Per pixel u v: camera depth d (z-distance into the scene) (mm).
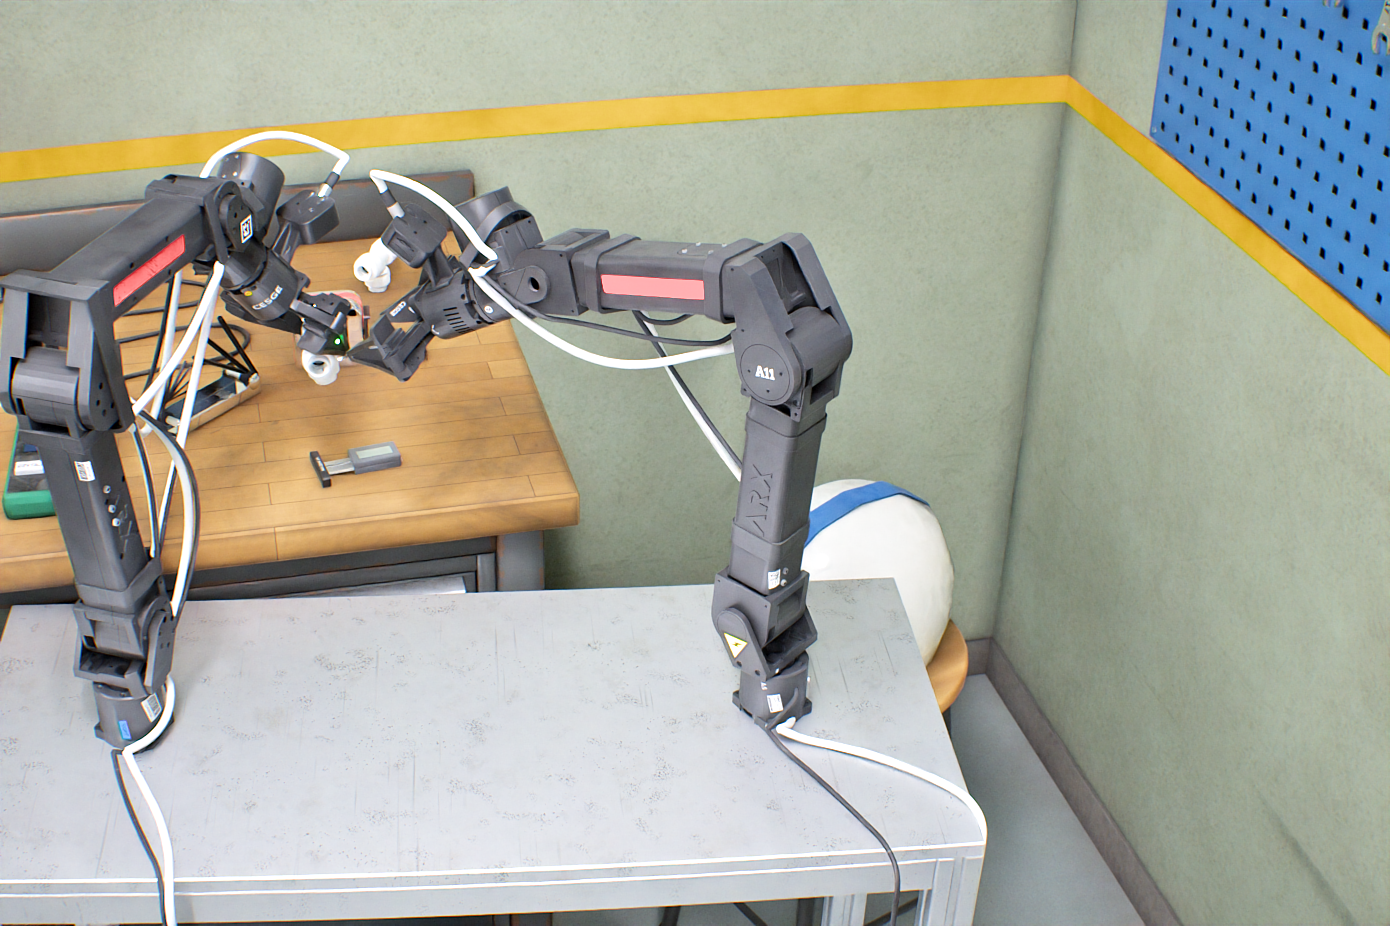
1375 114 1843
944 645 2257
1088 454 2651
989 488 2910
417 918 2173
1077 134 2566
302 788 1561
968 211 2639
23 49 2144
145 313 2180
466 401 2026
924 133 2555
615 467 2695
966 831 1549
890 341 2716
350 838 1511
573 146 2420
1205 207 2247
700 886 1526
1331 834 2105
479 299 1664
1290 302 2086
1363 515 1986
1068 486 2728
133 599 1526
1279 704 2199
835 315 1500
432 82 2320
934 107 2537
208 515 1810
